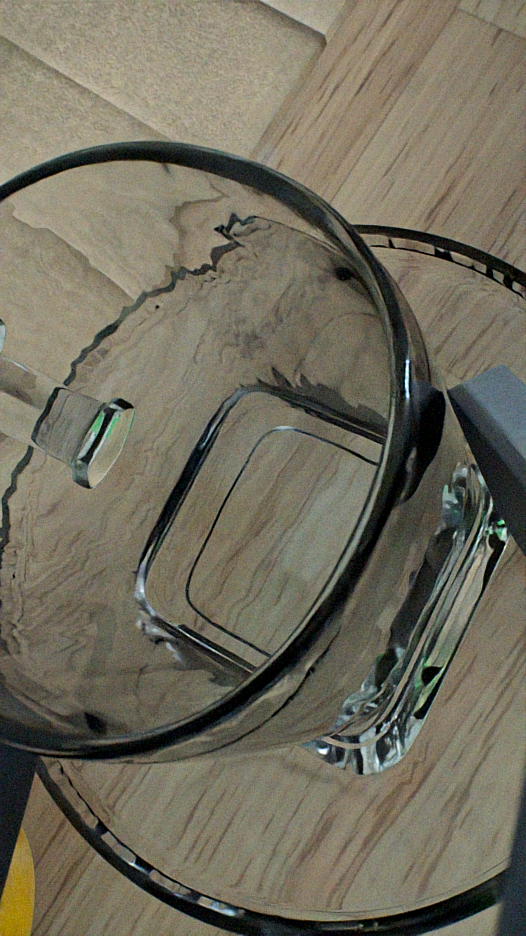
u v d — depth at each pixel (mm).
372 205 230
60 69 254
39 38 257
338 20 237
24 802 110
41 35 257
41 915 226
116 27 252
